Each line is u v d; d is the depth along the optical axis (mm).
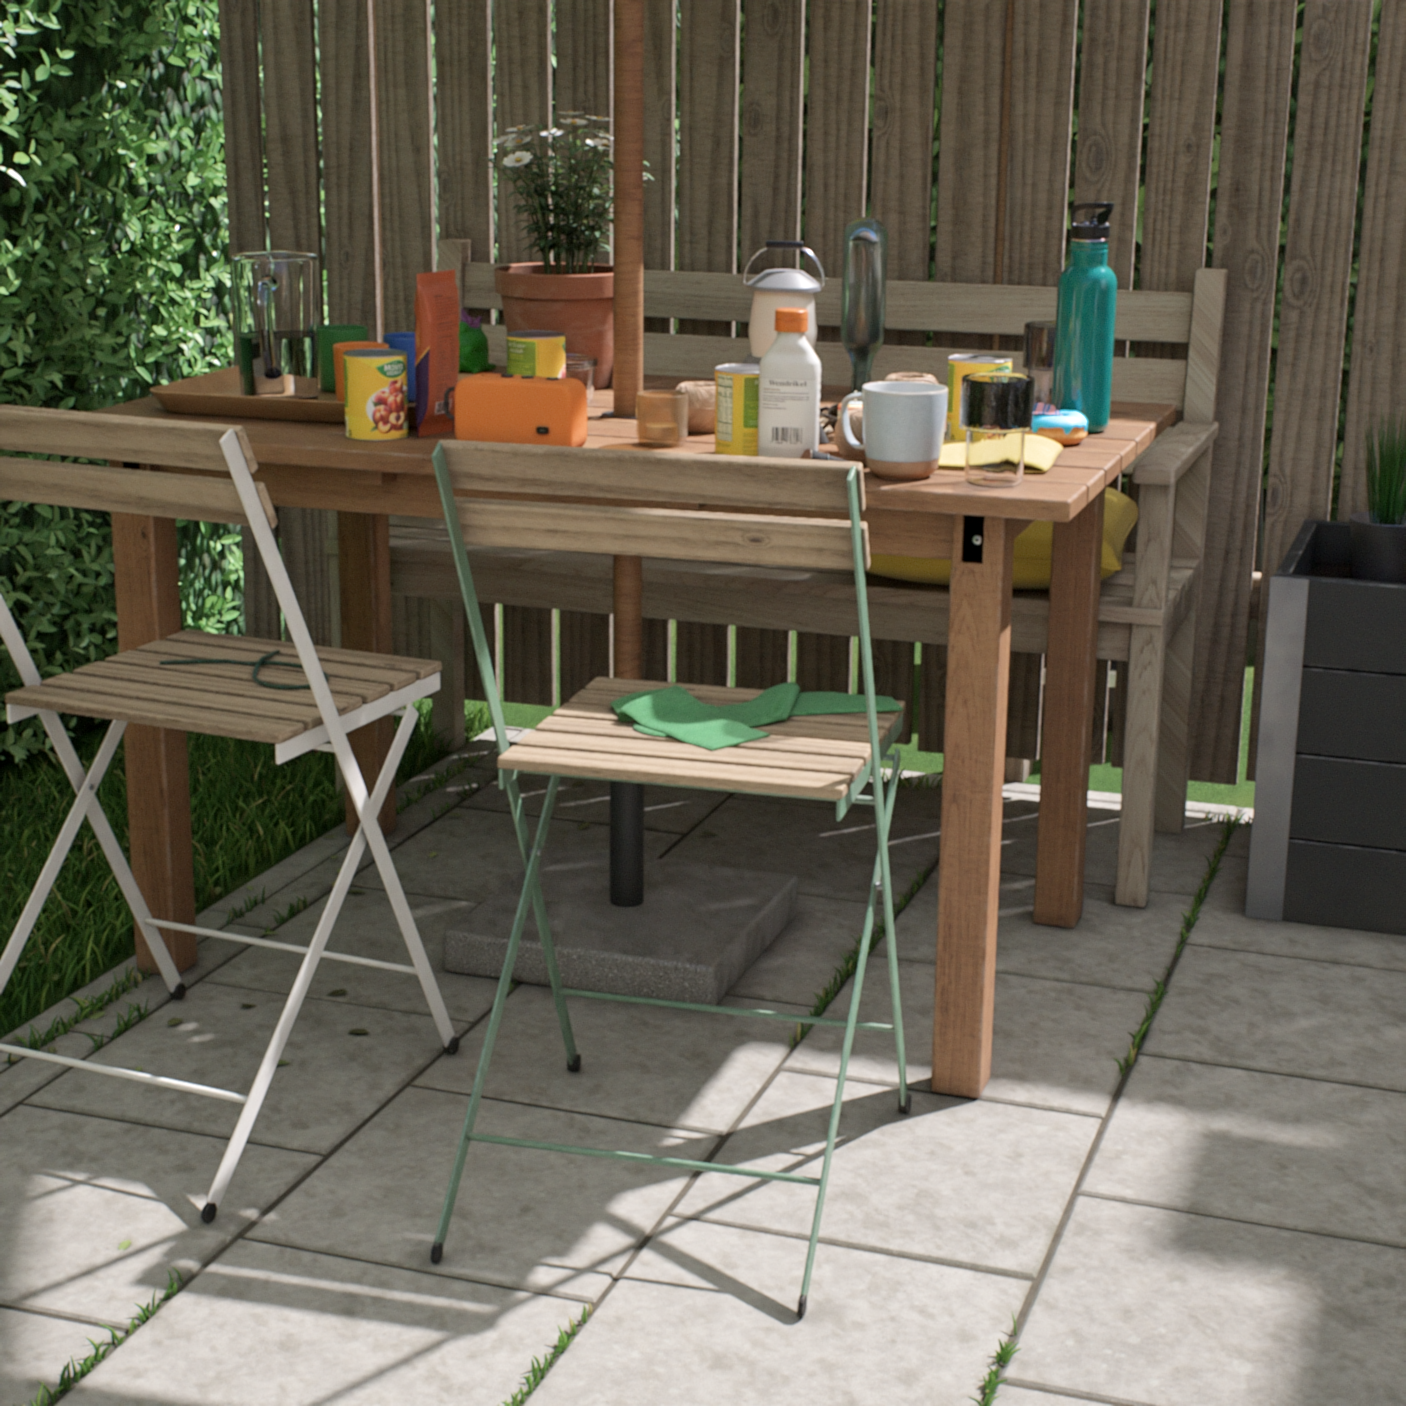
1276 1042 3010
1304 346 3663
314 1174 2637
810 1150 2706
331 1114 2780
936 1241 2503
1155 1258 2473
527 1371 2252
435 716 4183
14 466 2540
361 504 2930
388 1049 2960
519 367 3091
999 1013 3088
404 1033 3008
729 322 3954
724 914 3253
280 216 4174
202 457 2419
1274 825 3391
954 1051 2829
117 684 2738
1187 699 3736
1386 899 3366
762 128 3855
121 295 4168
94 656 3950
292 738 2581
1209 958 3284
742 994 3145
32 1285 2398
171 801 3120
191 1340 2300
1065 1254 2479
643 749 2510
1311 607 3299
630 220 3035
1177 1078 2904
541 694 4239
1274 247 3641
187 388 3173
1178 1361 2282
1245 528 3760
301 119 4116
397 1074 2889
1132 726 3404
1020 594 3430
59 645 4125
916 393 2636
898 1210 2569
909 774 4089
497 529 2364
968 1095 2837
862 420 2687
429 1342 2300
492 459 2305
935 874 3602
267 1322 2333
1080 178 3710
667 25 3865
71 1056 2932
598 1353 2286
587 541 2346
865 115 3798
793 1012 3085
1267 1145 2730
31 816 3753
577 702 2695
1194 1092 2865
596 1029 3026
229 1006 3085
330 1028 3020
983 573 2672
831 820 3843
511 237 4043
